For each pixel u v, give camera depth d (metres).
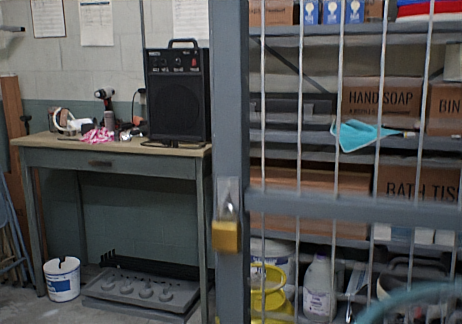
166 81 2.164
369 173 2.061
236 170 0.632
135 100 2.589
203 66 2.075
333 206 0.606
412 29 1.651
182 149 2.033
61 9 2.602
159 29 2.444
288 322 1.631
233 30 0.589
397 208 0.579
